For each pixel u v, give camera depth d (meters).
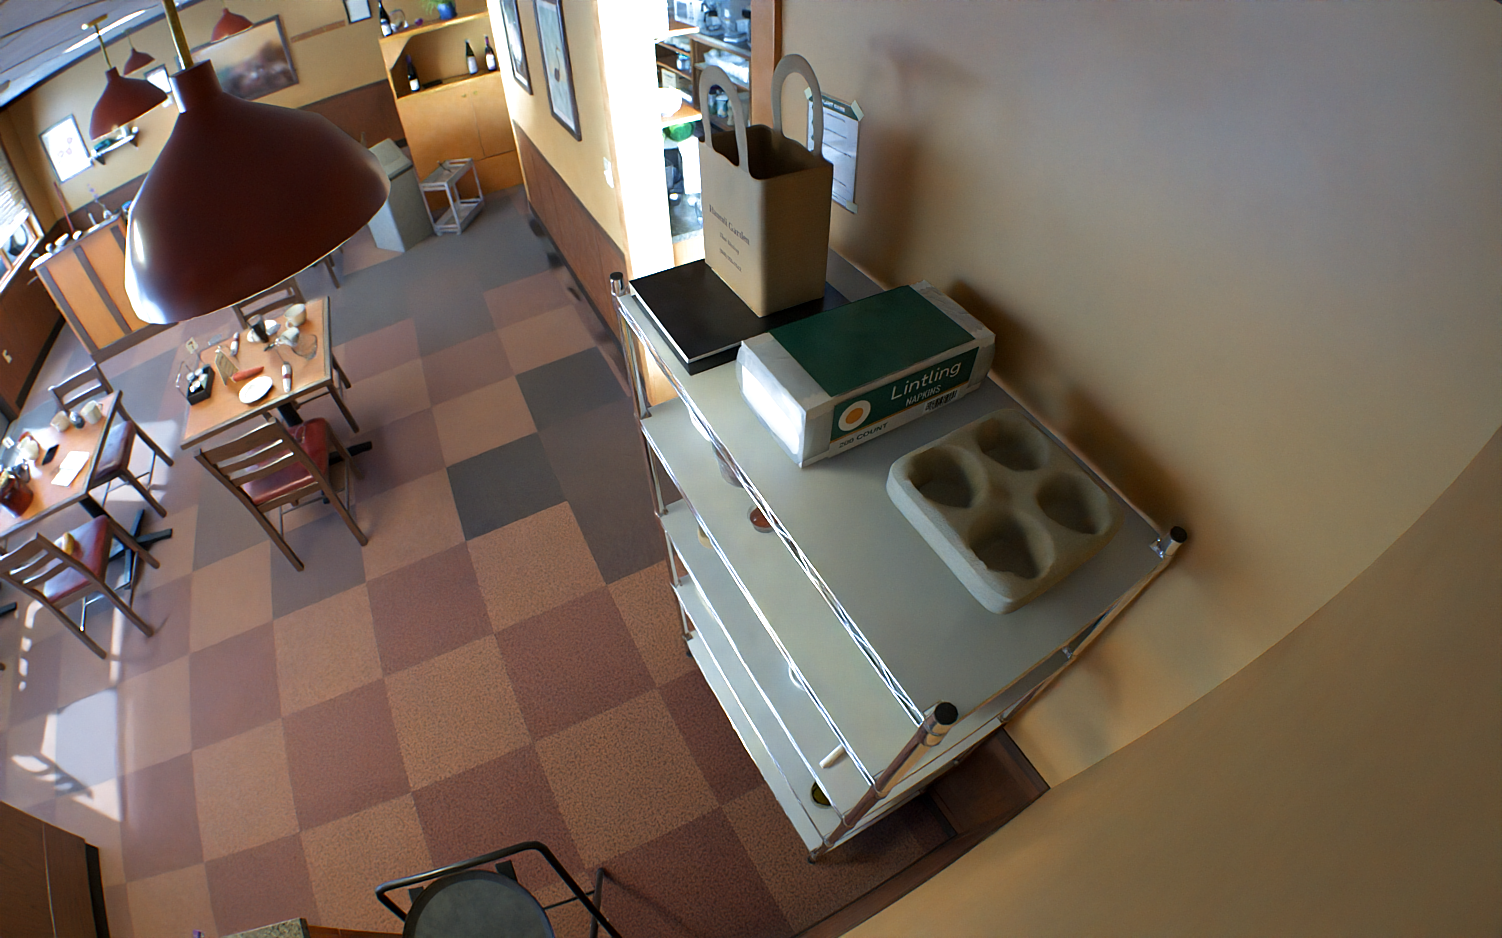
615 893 1.698
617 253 2.751
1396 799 0.137
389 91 5.734
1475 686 0.138
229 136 0.462
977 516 0.667
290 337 2.478
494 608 2.421
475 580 2.509
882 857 1.770
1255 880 0.182
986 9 0.665
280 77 4.977
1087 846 0.478
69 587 1.856
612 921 1.634
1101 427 0.786
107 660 2.078
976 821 1.572
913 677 0.622
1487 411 0.323
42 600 1.764
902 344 0.820
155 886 1.442
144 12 2.317
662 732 2.087
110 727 1.857
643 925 1.629
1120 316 0.694
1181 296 0.606
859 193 1.073
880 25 0.839
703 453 1.265
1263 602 0.616
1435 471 0.386
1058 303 0.778
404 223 4.326
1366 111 0.344
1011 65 0.677
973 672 0.622
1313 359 0.484
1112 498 0.679
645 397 3.258
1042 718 1.135
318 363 2.368
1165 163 0.558
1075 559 0.629
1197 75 0.479
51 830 1.243
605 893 1.696
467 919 1.056
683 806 1.905
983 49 0.702
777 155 0.983
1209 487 0.653
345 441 3.073
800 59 0.815
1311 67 0.372
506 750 2.021
